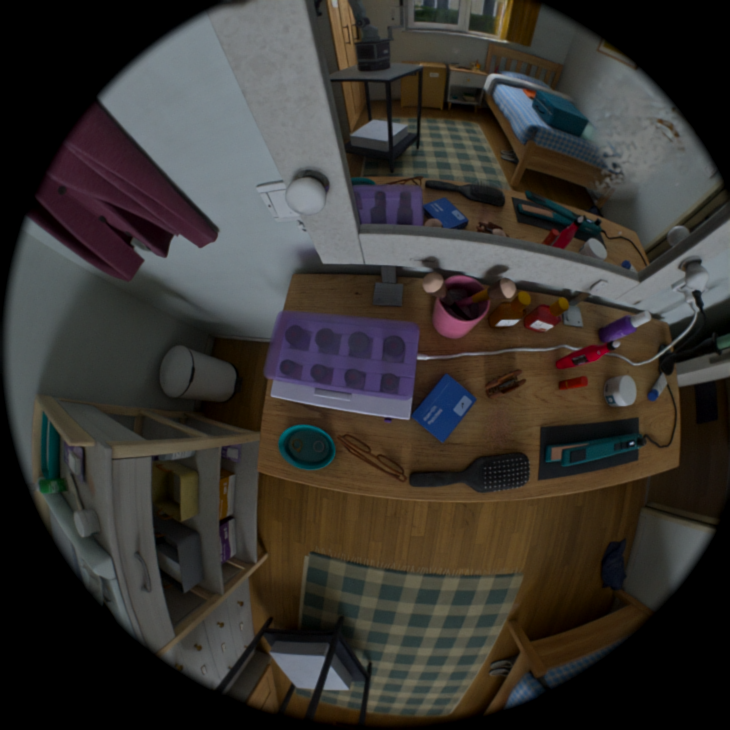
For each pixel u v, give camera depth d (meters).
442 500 0.367
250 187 0.285
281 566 0.928
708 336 0.412
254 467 0.966
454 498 0.366
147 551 0.313
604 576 0.686
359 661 0.622
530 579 0.806
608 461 0.343
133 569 0.245
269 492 1.056
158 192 0.217
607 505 0.866
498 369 0.423
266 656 0.668
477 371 0.425
